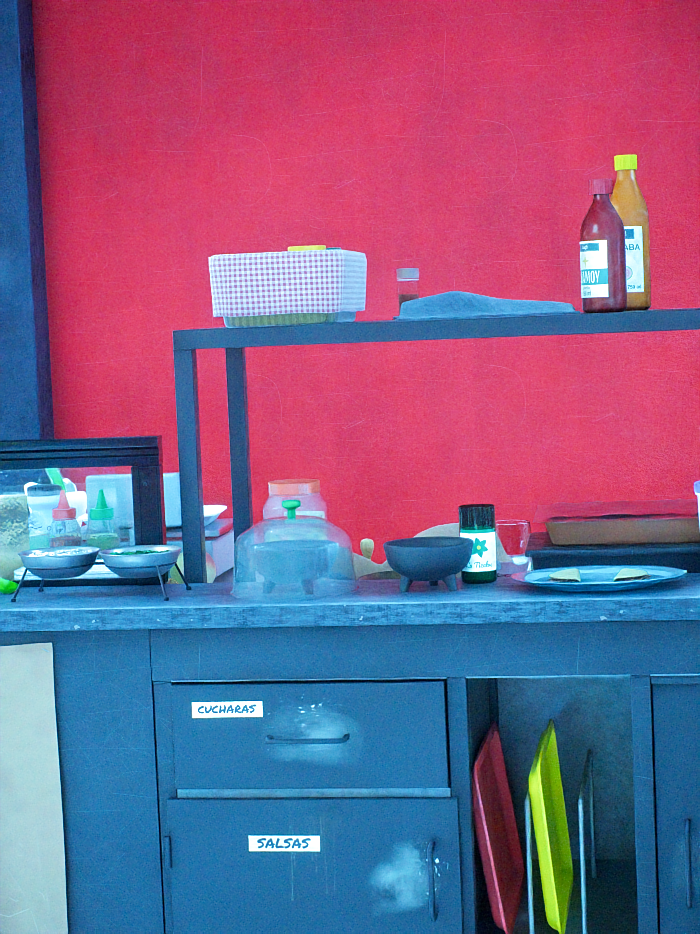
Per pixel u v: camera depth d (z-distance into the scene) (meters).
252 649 3.116
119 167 4.928
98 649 3.153
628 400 4.702
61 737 3.174
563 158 4.689
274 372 4.884
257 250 4.868
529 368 4.747
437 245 4.771
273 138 4.837
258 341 3.317
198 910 3.147
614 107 4.654
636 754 3.043
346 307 3.378
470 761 3.103
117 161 4.928
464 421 4.791
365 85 4.778
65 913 3.184
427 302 3.487
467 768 3.084
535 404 4.751
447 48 4.728
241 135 4.854
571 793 3.594
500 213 4.732
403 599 3.068
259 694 3.109
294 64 4.811
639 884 3.058
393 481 4.841
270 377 4.887
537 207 4.712
